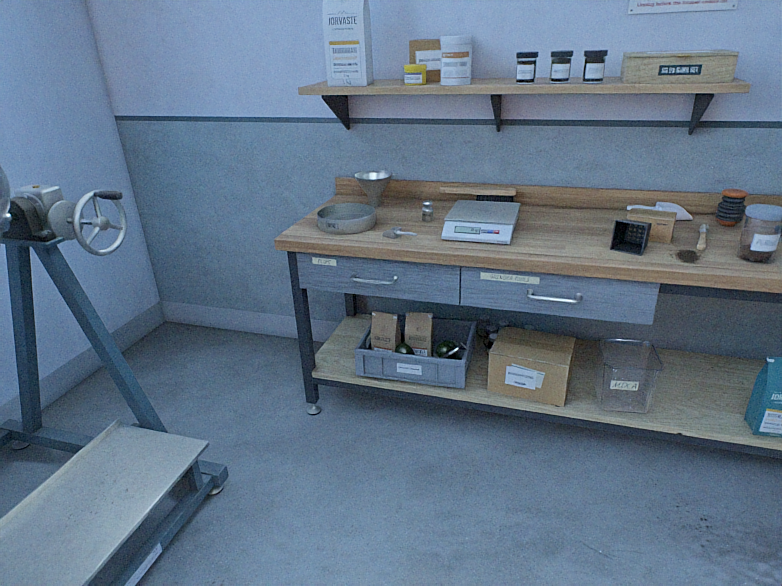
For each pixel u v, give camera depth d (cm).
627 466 185.1
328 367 209.4
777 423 163.8
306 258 183.8
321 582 150.5
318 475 186.5
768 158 178.1
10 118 200.7
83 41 226.8
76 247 233.5
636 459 187.9
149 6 218.6
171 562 158.0
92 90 233.3
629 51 176.8
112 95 241.4
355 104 210.8
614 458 188.7
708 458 187.1
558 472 183.8
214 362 252.9
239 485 183.8
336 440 202.0
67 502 145.4
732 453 188.9
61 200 160.6
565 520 166.1
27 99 206.2
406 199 217.2
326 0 175.2
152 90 234.4
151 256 274.9
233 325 278.5
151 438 167.2
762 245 147.1
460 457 191.8
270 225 246.0
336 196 224.7
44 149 214.8
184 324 287.1
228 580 152.1
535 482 180.2
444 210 202.6
